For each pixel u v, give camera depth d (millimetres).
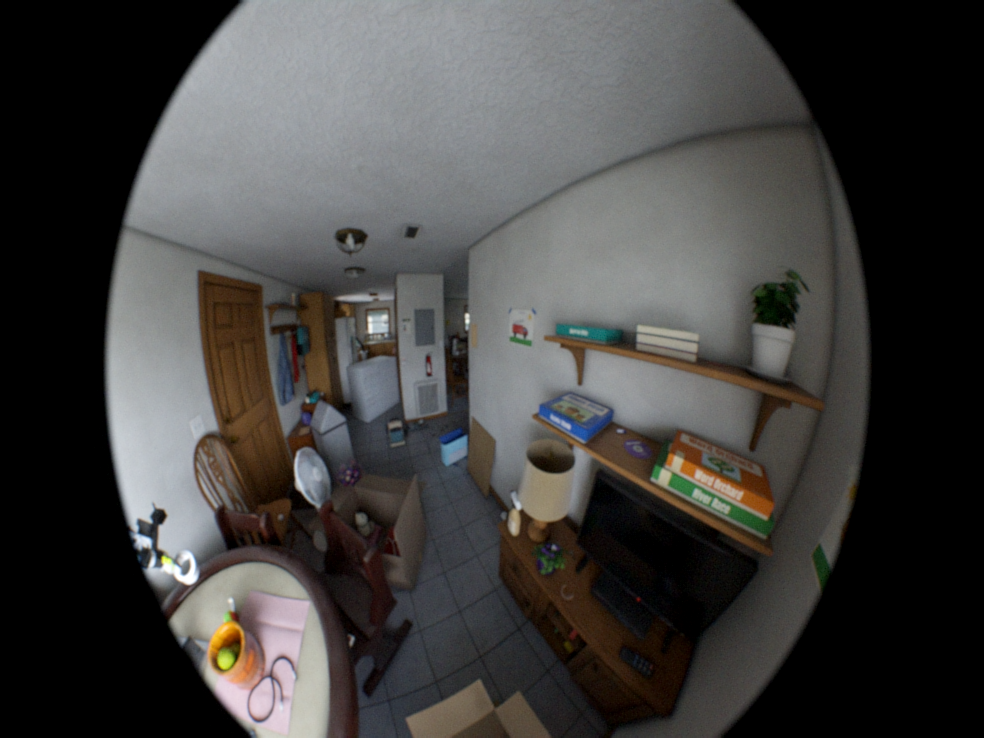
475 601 968
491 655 646
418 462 2380
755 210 182
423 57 241
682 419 506
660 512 451
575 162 650
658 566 411
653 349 483
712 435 397
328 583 576
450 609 902
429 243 1736
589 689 332
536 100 388
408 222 1239
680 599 298
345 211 884
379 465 2220
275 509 823
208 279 479
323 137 366
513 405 1509
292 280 1824
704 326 420
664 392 573
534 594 723
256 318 1172
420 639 692
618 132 425
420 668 535
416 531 1214
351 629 432
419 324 3129
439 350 3408
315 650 211
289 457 1591
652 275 574
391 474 2107
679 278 481
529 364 1305
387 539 1203
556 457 975
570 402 873
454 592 1018
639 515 518
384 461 2306
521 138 562
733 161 192
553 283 1050
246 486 698
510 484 1632
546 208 1007
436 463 2396
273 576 335
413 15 134
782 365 143
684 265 455
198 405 413
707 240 360
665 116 275
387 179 729
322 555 989
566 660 532
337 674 177
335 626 304
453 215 1225
